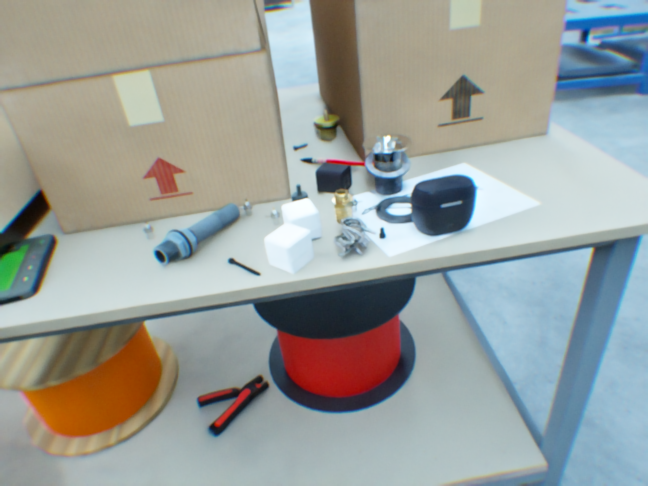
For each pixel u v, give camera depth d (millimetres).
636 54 3424
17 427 1148
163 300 537
